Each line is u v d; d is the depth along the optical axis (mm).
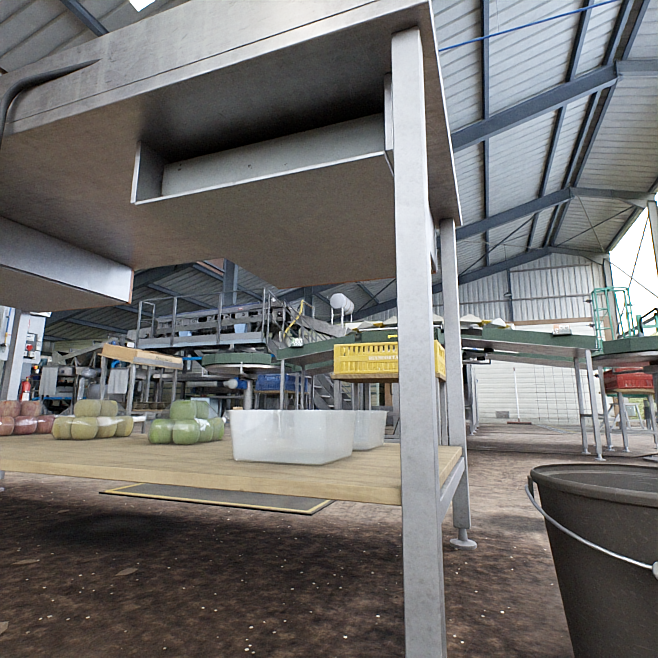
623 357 2856
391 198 794
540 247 21516
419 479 483
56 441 1114
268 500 1501
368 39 623
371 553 985
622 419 3580
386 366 2363
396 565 911
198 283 16466
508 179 14485
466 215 16329
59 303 1639
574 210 17619
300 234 963
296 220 891
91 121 810
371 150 735
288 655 578
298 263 1156
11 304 1664
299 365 4374
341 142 760
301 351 3851
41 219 1238
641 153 13199
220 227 930
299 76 694
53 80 836
